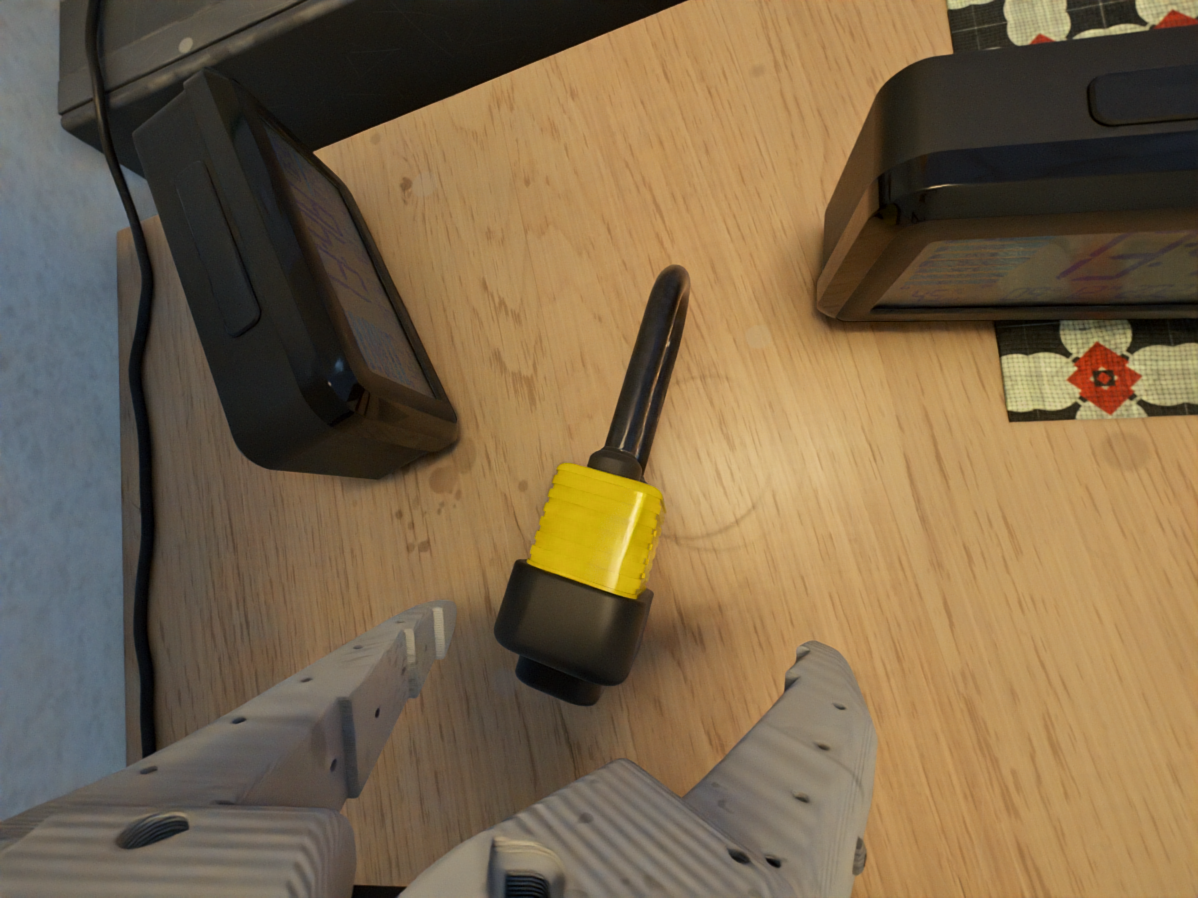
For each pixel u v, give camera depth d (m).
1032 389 0.166
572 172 0.219
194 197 0.159
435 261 0.228
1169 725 0.146
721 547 0.181
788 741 0.062
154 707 0.223
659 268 0.203
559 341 0.208
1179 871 0.140
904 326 0.179
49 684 0.208
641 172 0.212
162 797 0.051
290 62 0.249
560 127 0.225
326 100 0.273
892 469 0.173
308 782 0.063
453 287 0.223
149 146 0.169
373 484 0.216
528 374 0.209
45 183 0.254
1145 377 0.160
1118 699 0.149
